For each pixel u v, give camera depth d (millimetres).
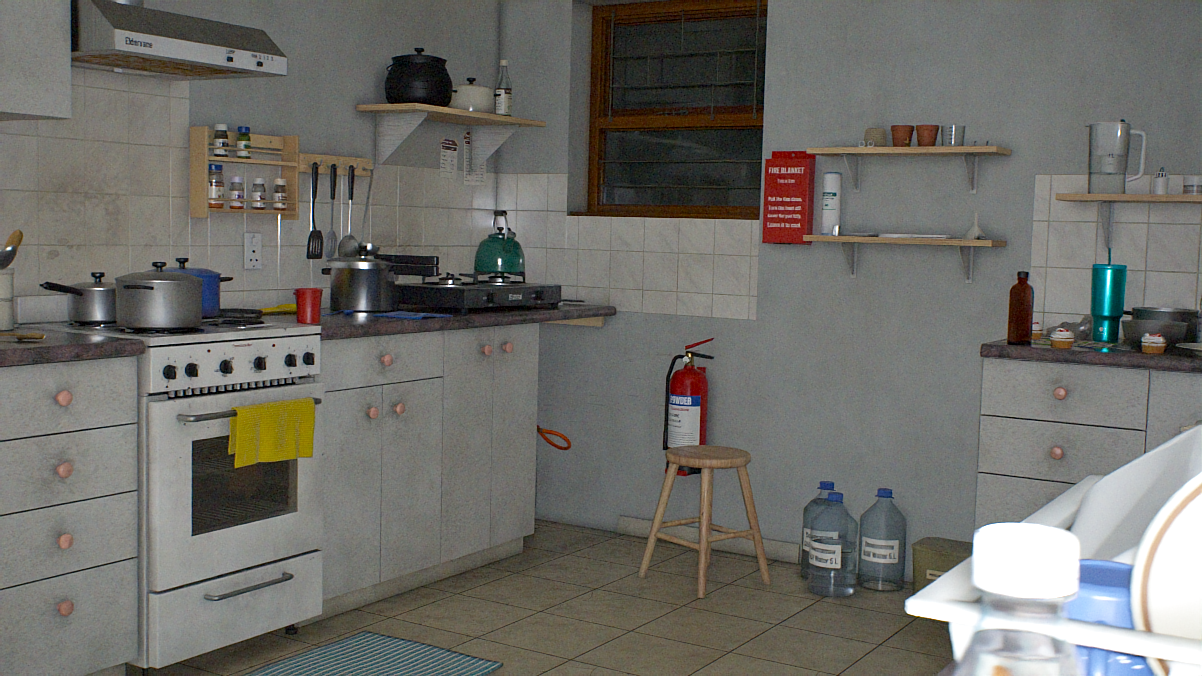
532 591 4386
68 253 3779
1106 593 711
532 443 4817
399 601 4230
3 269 3418
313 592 3818
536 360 4803
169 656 3385
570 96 5278
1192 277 4096
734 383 4955
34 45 3287
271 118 4402
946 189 4488
